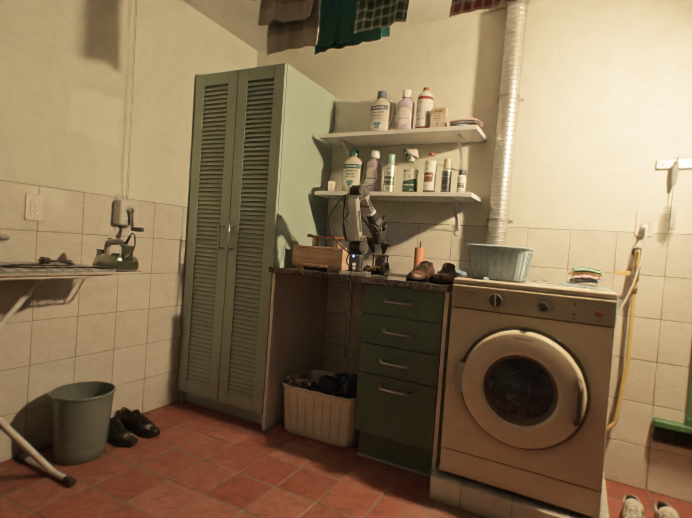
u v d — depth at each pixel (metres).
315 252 2.478
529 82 2.415
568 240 2.326
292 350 2.668
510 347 1.774
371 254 2.833
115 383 2.456
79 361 2.271
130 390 2.543
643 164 2.182
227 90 2.658
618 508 1.997
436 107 2.646
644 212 2.174
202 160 2.738
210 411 2.727
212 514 1.725
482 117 2.525
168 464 2.073
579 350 1.708
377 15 1.606
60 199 2.127
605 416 1.670
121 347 2.469
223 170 2.657
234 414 2.668
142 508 1.737
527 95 2.419
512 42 2.356
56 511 1.690
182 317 2.805
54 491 1.815
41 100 2.026
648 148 2.173
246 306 2.588
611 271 2.239
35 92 2.003
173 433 2.393
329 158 2.944
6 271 1.588
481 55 2.530
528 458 1.789
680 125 2.119
